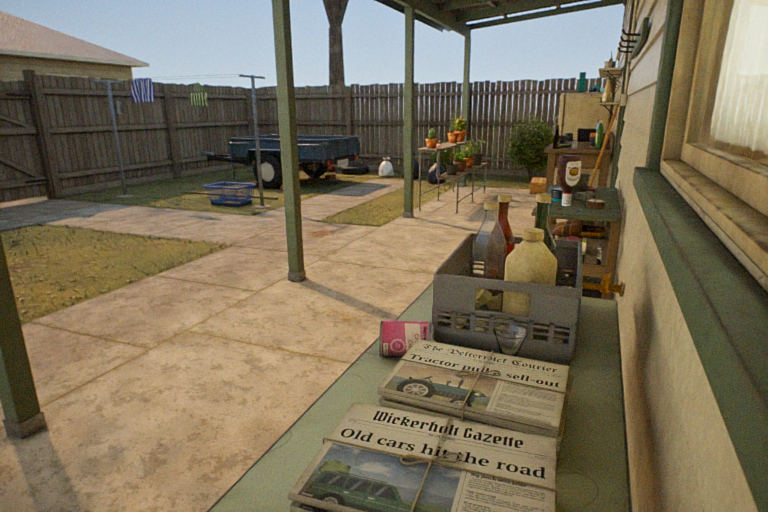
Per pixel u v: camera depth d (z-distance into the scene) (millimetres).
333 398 924
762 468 265
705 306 425
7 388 1951
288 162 3584
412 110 5721
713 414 518
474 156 7307
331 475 590
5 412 2003
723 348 359
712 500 472
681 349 703
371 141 10567
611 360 1057
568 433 821
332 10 12162
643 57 2274
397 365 892
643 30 1950
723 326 377
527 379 844
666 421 763
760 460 269
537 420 733
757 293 442
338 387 960
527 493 561
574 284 1365
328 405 902
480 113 9580
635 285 1421
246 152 8518
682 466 637
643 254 1279
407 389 816
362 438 656
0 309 1879
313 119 10942
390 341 1043
